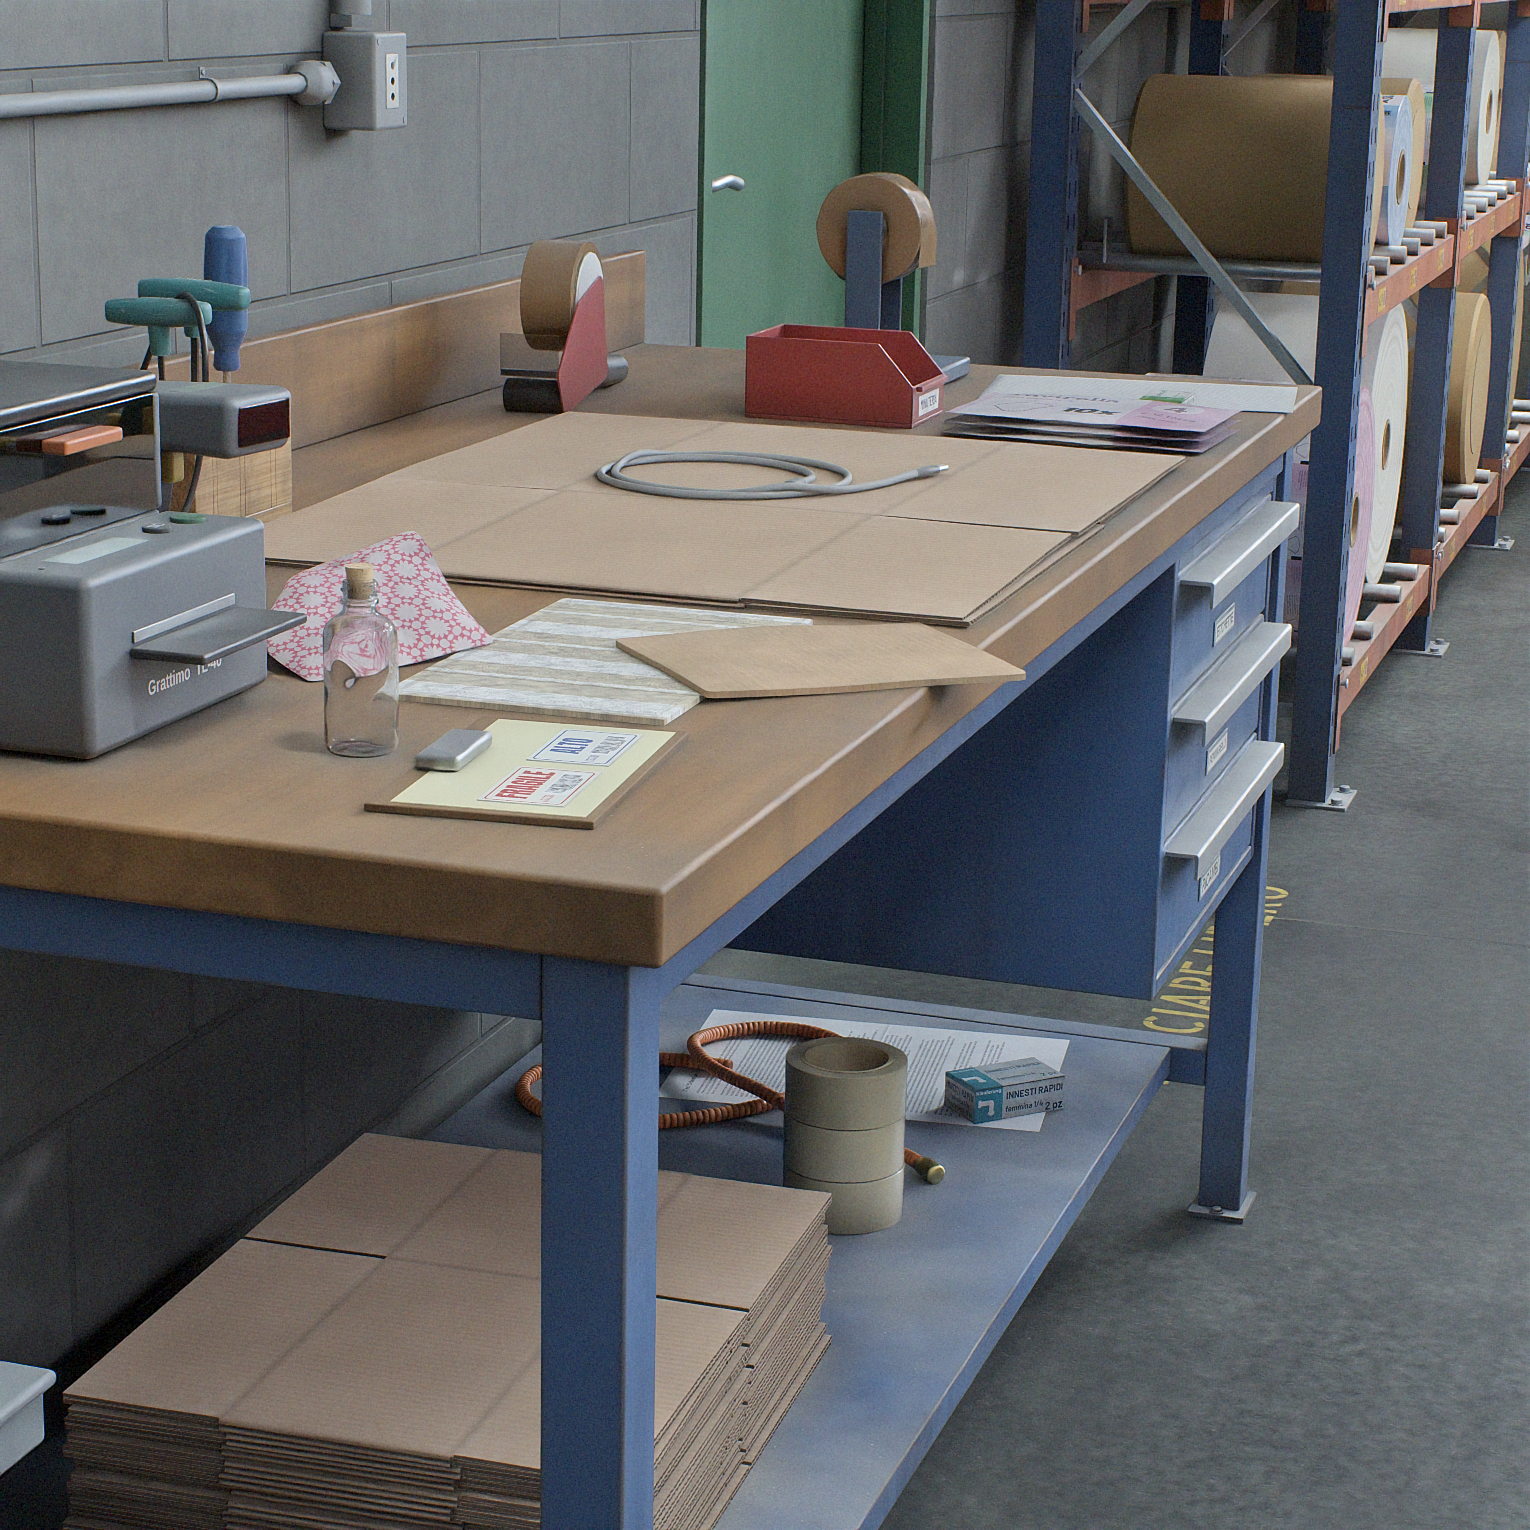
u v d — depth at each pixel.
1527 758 5.334
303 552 2.202
